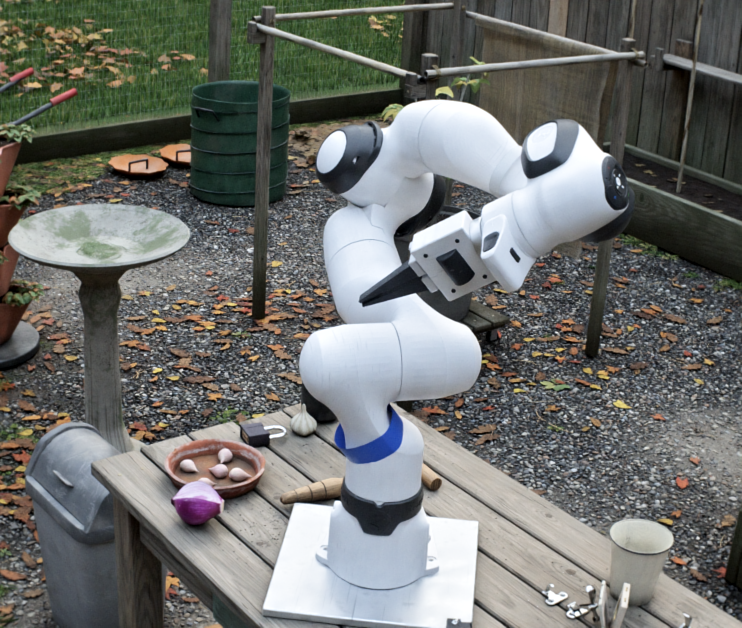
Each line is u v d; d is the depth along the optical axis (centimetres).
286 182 649.1
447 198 525.6
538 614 187.9
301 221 597.5
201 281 521.7
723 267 562.7
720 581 344.1
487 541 205.8
